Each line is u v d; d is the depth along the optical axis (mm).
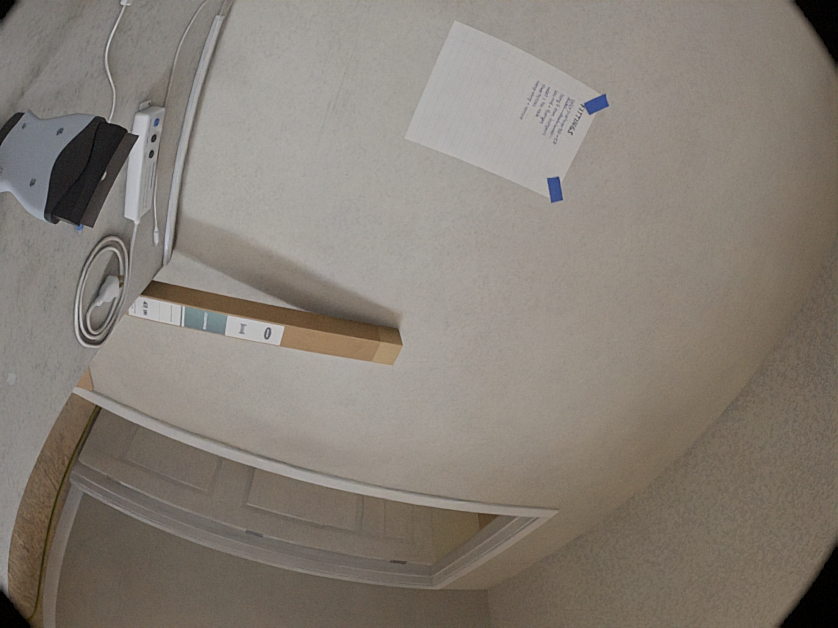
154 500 1595
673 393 999
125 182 417
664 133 597
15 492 227
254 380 921
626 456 1169
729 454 988
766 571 559
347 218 702
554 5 485
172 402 977
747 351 926
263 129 605
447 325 836
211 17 421
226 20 488
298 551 1748
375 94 582
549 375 926
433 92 580
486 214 701
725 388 1015
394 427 1017
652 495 1264
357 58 547
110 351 876
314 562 1731
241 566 1612
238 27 498
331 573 1719
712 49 477
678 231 712
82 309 395
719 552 822
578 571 1433
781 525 614
